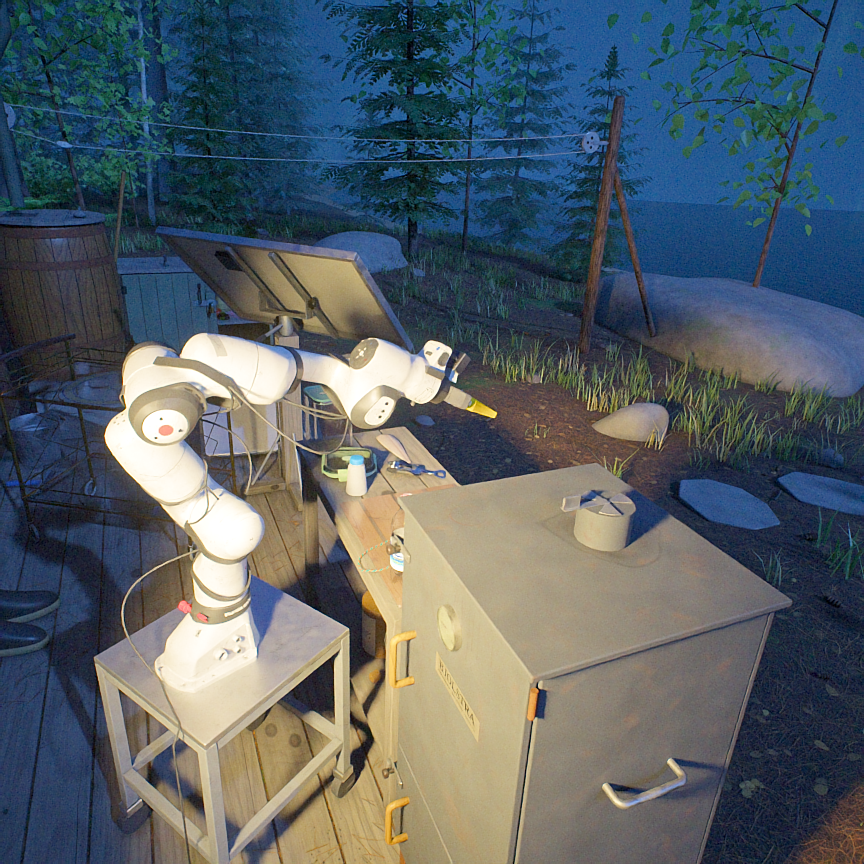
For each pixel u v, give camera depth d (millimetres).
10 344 4061
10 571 2586
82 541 2783
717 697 1009
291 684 1432
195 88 9320
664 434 4146
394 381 1283
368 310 2836
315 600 2412
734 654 981
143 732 1927
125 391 1113
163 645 1488
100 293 3474
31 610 2321
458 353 1396
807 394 5644
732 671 997
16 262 3265
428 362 1336
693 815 1124
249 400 1179
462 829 1115
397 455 2129
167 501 1243
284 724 1965
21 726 1935
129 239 9426
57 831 1657
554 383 5004
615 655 850
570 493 1226
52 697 2032
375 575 1554
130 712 1990
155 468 1180
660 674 927
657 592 965
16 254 3257
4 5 3058
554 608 923
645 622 904
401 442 2233
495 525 1114
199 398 1110
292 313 2941
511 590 955
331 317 3044
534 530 1105
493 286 8377
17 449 3330
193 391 1095
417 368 1307
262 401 1188
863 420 5045
